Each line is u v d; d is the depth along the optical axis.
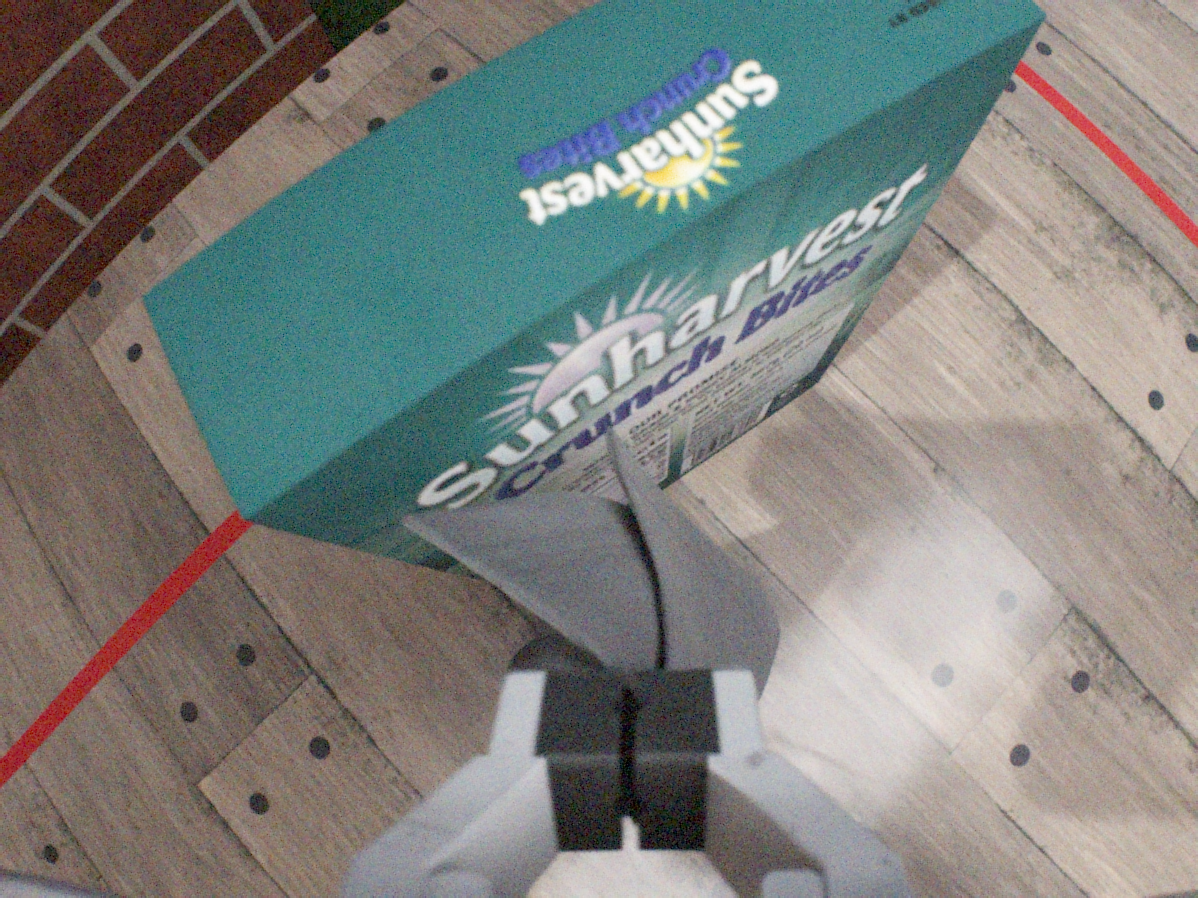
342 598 0.432
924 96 0.152
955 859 0.374
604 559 0.144
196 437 0.461
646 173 0.144
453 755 0.409
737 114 0.146
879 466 0.427
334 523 0.167
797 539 0.421
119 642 0.435
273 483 0.137
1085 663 0.392
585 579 0.131
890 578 0.413
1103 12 0.487
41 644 0.439
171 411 0.466
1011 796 0.379
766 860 0.075
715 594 0.202
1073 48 0.480
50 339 0.487
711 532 0.426
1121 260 0.442
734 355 0.255
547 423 0.197
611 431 0.207
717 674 0.095
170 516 0.451
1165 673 0.385
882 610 0.409
